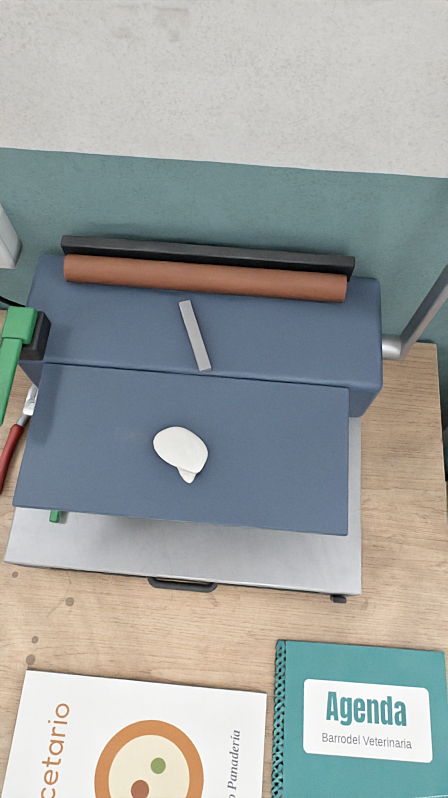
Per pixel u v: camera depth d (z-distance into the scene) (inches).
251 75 17.85
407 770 24.48
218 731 25.02
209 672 26.13
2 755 24.86
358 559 24.65
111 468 21.74
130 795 24.11
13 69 18.41
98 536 25.00
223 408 22.69
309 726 25.10
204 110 19.26
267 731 25.24
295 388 23.03
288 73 17.67
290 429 22.36
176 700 25.48
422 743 24.87
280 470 21.73
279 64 17.41
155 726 25.09
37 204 24.71
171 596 27.39
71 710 25.32
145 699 25.49
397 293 28.83
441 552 28.21
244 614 27.09
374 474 29.71
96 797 24.08
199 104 19.05
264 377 23.30
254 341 23.85
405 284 28.01
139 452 21.99
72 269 23.85
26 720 25.16
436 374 31.92
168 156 21.39
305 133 19.80
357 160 20.75
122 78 18.37
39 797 24.08
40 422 22.45
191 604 27.25
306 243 25.63
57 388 23.01
